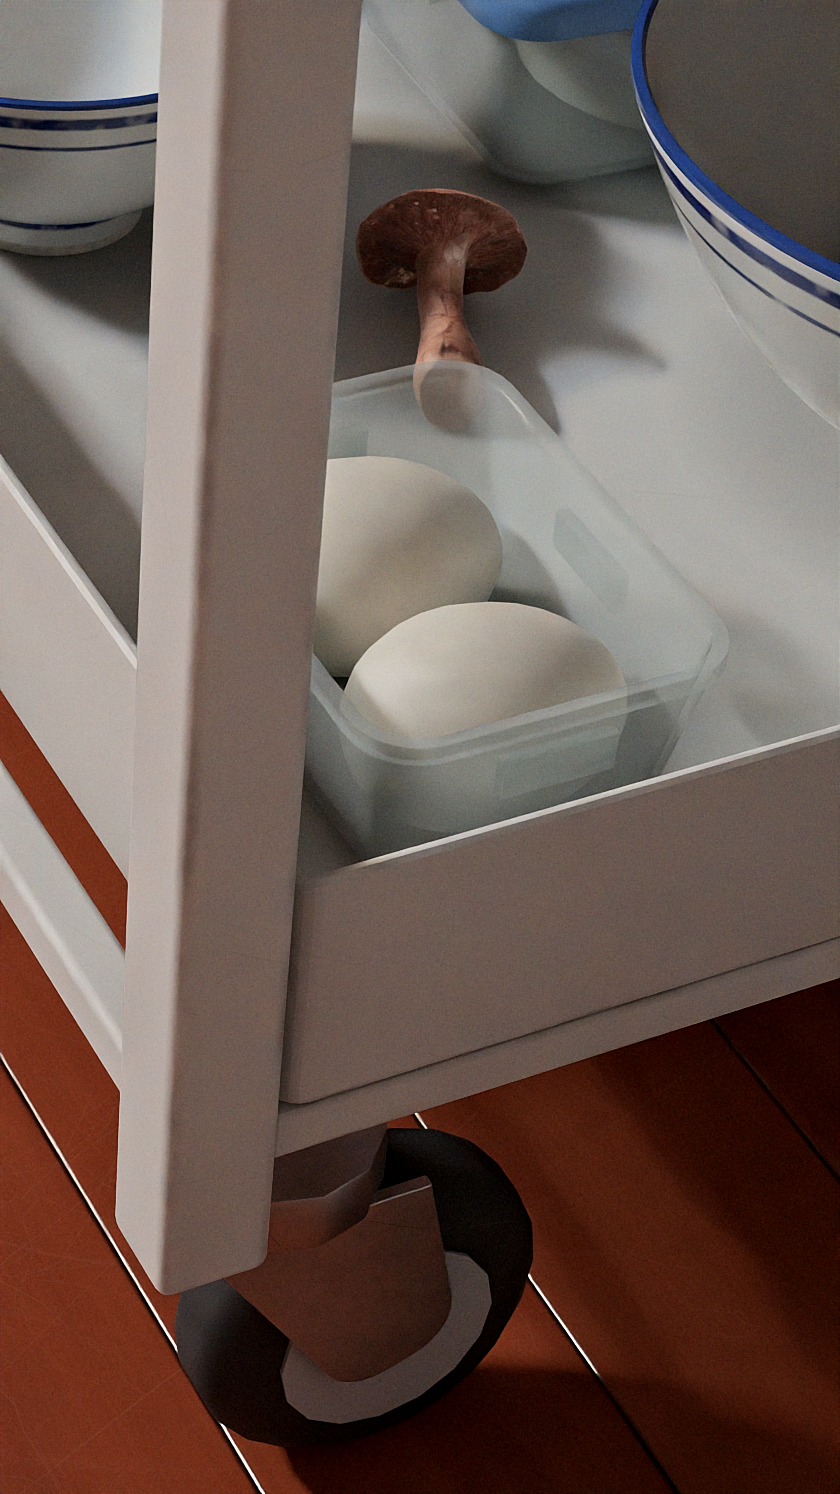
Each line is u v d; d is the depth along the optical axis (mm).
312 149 537
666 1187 846
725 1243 834
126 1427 783
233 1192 671
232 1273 686
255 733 603
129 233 877
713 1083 872
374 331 854
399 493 736
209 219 539
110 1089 856
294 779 614
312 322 557
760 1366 808
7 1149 839
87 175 821
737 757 672
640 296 874
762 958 710
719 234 754
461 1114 858
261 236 542
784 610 788
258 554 580
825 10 853
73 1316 804
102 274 863
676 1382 803
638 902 682
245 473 569
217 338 551
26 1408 784
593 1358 806
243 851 619
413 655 700
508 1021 685
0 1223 823
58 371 833
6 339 841
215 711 596
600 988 692
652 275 881
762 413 842
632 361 853
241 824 615
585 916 677
